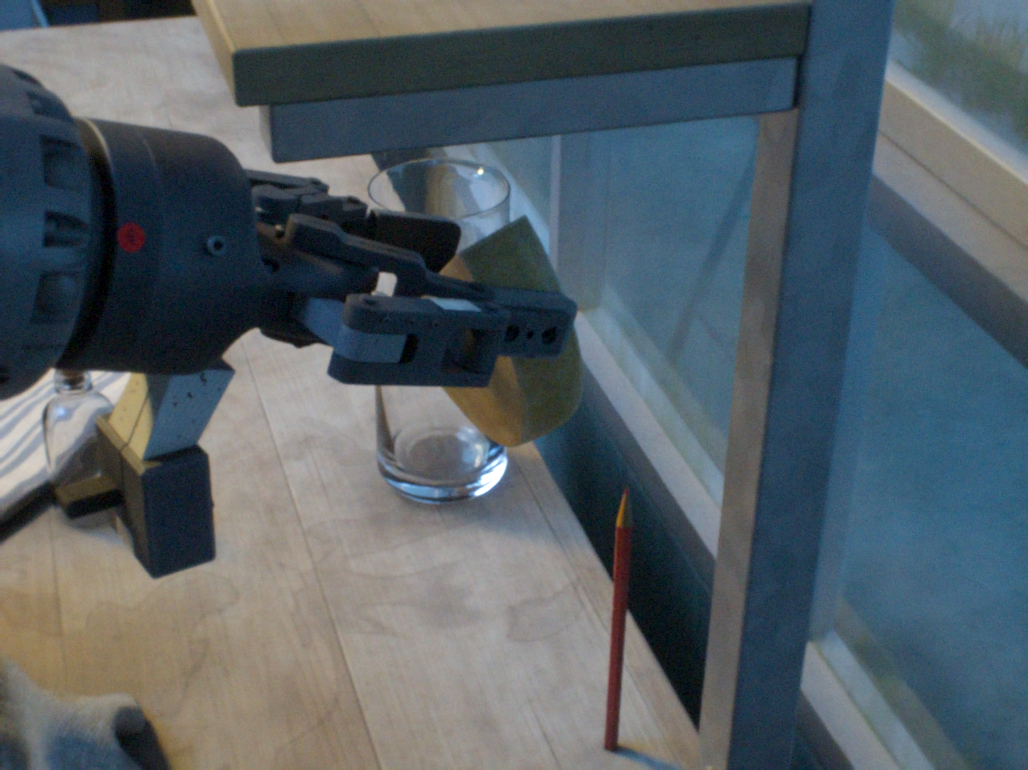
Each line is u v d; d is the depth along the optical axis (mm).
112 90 1493
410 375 496
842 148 545
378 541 921
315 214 557
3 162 428
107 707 746
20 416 998
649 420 1705
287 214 540
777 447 602
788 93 532
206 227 477
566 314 553
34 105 446
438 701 810
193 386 522
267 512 943
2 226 426
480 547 918
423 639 850
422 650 843
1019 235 1024
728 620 656
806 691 1355
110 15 3851
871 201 1128
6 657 766
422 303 497
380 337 483
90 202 450
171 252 470
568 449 1904
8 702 762
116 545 914
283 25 487
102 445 543
